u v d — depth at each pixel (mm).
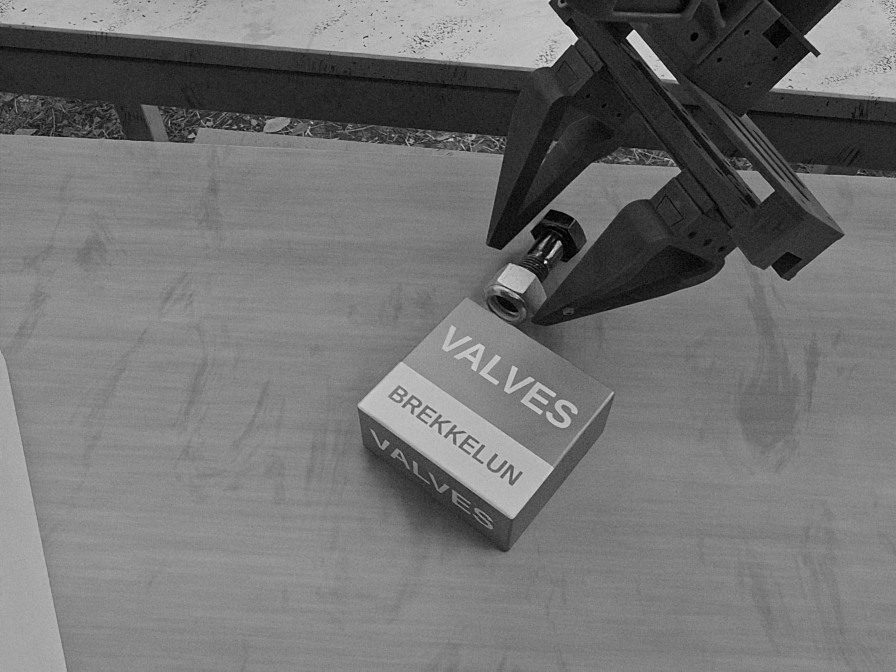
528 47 490
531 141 366
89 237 415
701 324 390
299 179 437
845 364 379
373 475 348
